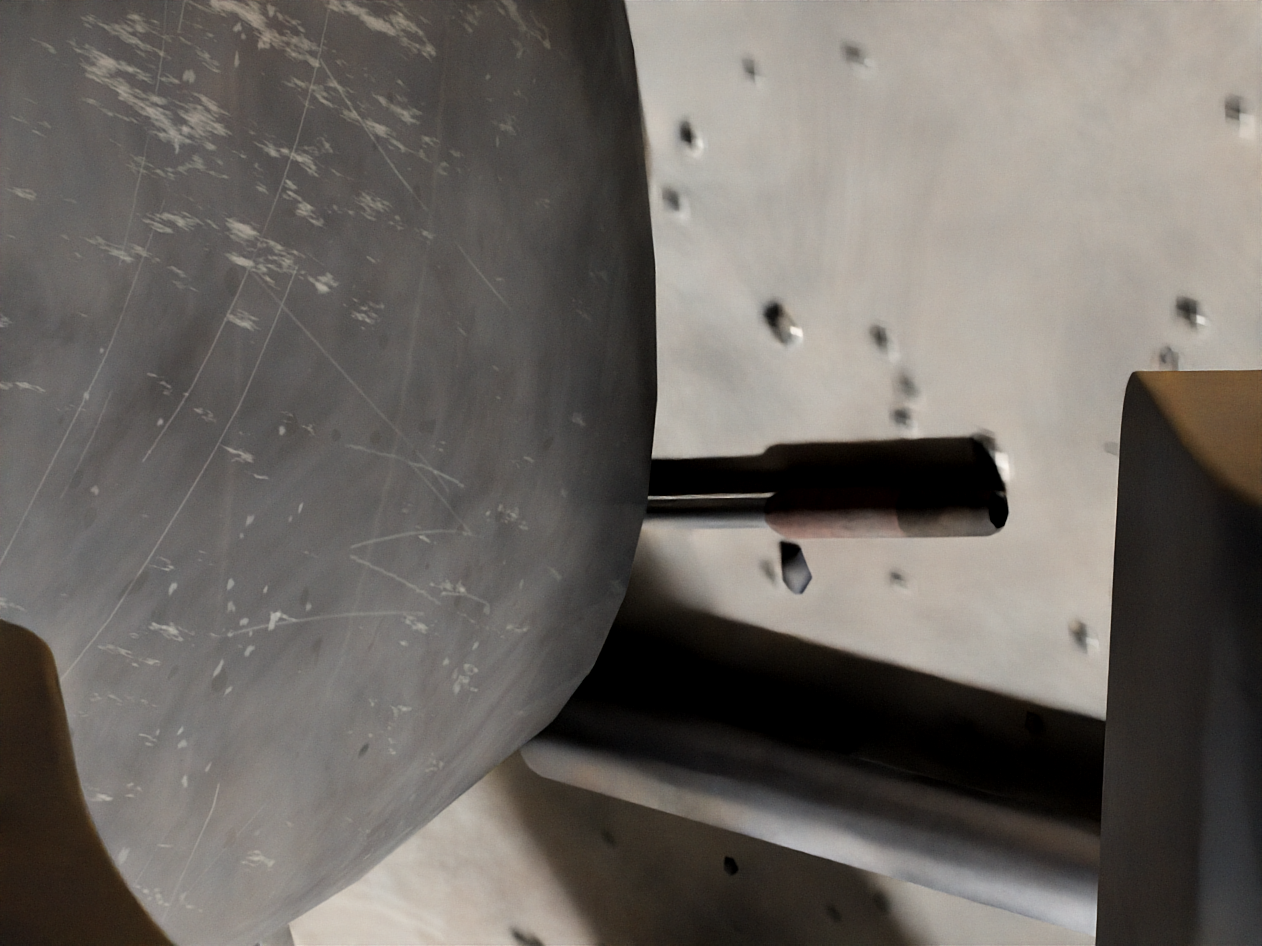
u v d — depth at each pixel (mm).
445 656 317
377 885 456
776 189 334
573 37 315
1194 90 294
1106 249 310
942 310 328
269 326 278
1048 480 331
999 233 318
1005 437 332
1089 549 333
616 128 328
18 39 251
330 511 291
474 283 301
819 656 369
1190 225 303
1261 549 134
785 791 367
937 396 335
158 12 261
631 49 336
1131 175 304
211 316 272
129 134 261
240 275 273
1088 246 312
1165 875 151
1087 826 346
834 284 336
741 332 349
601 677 397
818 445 350
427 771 330
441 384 299
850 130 323
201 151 267
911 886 380
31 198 255
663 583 380
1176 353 312
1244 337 305
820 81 322
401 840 344
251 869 310
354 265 285
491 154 301
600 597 346
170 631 279
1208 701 140
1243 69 290
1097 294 314
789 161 331
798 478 355
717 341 352
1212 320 307
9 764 113
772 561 365
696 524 364
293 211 277
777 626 371
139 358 267
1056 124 306
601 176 323
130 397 267
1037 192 312
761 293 344
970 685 355
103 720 279
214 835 301
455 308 299
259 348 277
